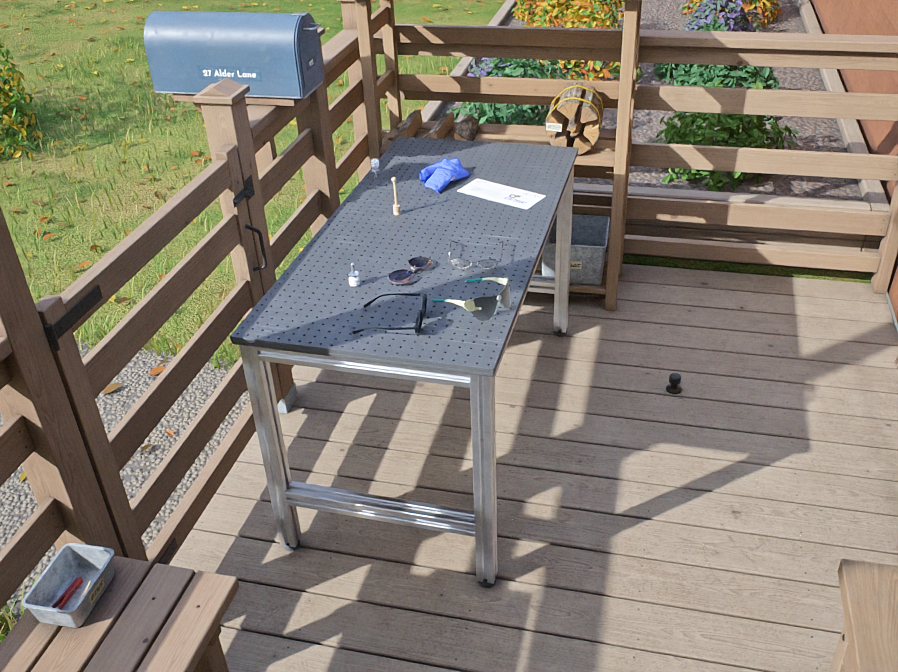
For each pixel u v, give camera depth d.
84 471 1.854
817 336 3.133
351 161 3.353
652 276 3.528
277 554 2.378
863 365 2.985
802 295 3.367
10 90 5.470
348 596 2.250
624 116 2.909
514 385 2.964
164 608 1.678
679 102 3.174
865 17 4.264
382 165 2.786
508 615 2.181
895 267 3.317
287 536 2.368
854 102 3.032
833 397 2.842
